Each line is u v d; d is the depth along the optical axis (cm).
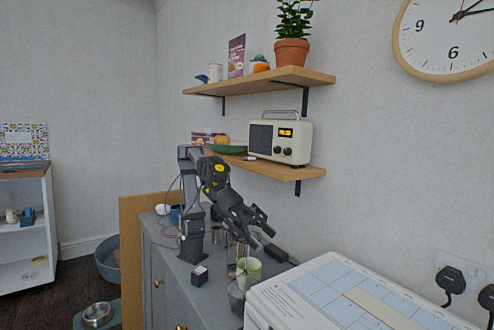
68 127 203.6
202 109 157.0
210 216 122.9
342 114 74.3
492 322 47.4
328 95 78.0
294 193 92.9
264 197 108.4
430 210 56.8
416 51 55.0
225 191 61.2
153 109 241.3
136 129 235.0
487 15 45.3
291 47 71.9
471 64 47.5
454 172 52.7
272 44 98.6
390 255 64.8
